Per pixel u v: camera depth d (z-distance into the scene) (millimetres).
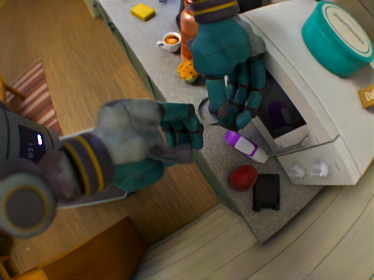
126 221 1253
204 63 290
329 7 268
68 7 1823
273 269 375
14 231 112
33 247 1228
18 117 492
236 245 623
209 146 555
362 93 301
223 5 232
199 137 371
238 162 548
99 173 196
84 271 544
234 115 401
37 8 1860
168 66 608
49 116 1490
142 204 1374
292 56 323
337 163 304
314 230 404
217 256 625
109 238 889
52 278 383
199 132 365
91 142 199
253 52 280
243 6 583
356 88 319
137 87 1571
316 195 558
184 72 531
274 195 512
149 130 246
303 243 390
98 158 196
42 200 137
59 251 1247
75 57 1635
